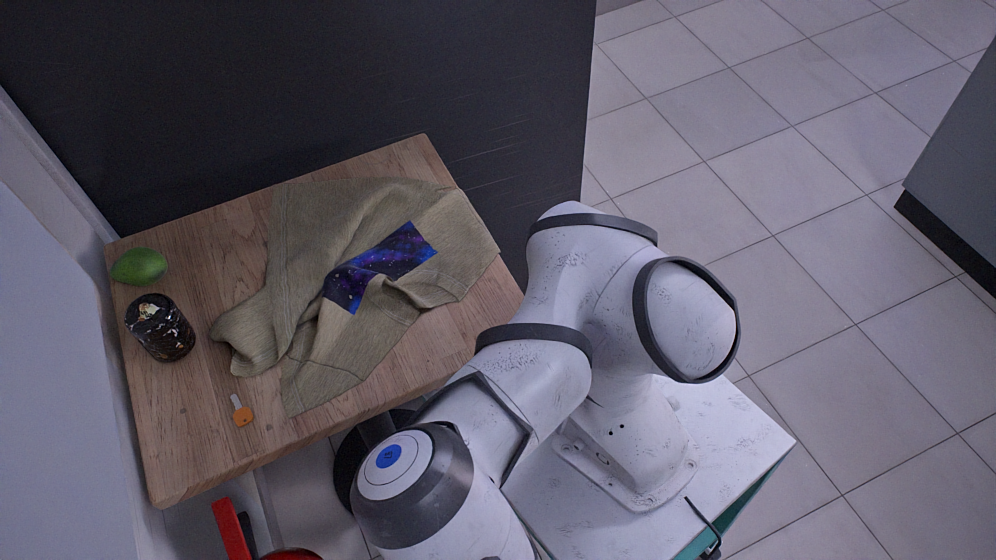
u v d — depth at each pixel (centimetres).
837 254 194.4
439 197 112.9
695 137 223.0
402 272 104.7
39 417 38.0
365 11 108.5
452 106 128.8
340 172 117.5
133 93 106.3
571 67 131.2
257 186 128.1
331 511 159.3
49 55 98.0
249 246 109.1
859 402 169.0
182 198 124.5
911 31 248.2
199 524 107.2
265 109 116.0
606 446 93.4
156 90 107.1
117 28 98.1
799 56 243.3
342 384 94.3
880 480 158.1
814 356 176.6
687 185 211.4
